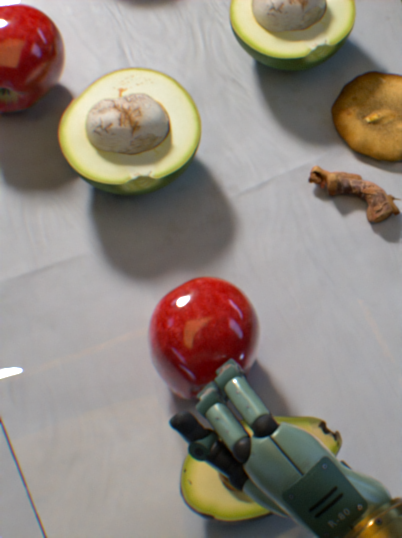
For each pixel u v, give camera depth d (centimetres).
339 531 68.1
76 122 89.5
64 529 79.9
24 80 89.7
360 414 86.4
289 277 91.1
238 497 78.6
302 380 87.2
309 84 99.9
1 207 91.1
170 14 101.7
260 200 94.0
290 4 94.8
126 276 89.5
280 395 86.4
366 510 68.2
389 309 90.8
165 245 91.2
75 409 84.1
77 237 90.6
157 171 88.3
